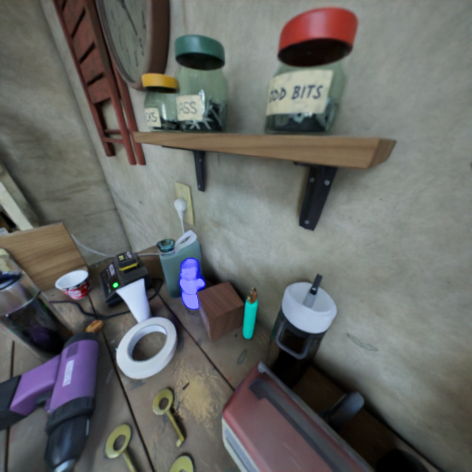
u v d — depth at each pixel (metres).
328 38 0.113
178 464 0.246
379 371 0.272
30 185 0.938
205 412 0.296
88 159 1.065
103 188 1.176
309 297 0.244
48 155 0.943
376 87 0.163
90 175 1.101
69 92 0.910
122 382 0.329
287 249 0.309
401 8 0.138
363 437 0.277
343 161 0.110
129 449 0.259
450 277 0.176
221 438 0.272
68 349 0.324
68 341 0.340
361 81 0.169
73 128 0.970
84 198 1.124
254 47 0.224
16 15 0.729
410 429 0.271
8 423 0.271
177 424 0.280
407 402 0.258
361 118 0.178
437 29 0.131
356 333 0.275
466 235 0.159
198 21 0.265
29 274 0.470
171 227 0.659
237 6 0.220
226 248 0.446
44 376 0.292
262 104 0.244
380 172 0.184
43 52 0.809
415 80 0.147
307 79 0.121
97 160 1.097
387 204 0.189
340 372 0.330
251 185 0.312
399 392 0.261
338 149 0.110
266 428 0.188
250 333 0.392
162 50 0.323
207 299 0.397
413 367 0.234
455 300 0.180
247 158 0.296
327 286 0.280
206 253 0.536
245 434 0.184
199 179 0.392
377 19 0.148
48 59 0.826
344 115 0.187
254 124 0.264
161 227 0.739
